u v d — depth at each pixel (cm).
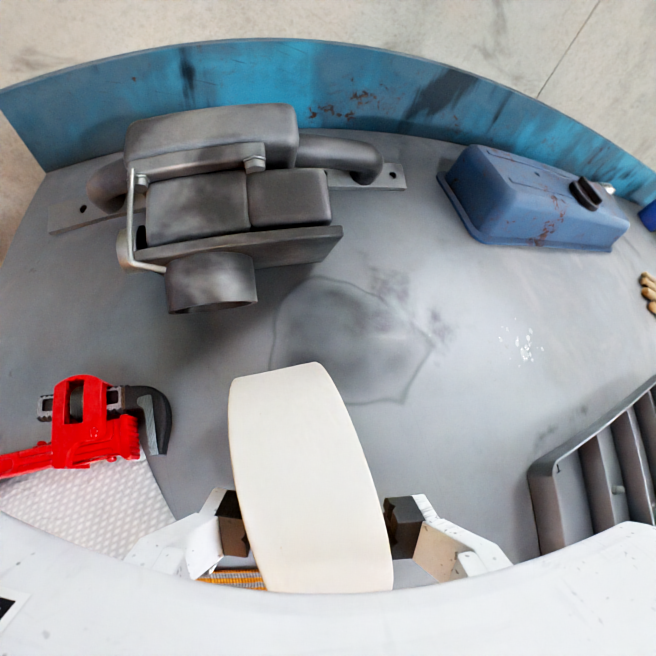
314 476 7.0
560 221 27.0
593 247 33.8
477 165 25.4
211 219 14.7
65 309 18.1
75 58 16.1
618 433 20.1
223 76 22.6
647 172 42.2
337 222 25.5
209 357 18.9
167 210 14.1
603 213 27.7
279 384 9.7
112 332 18.2
